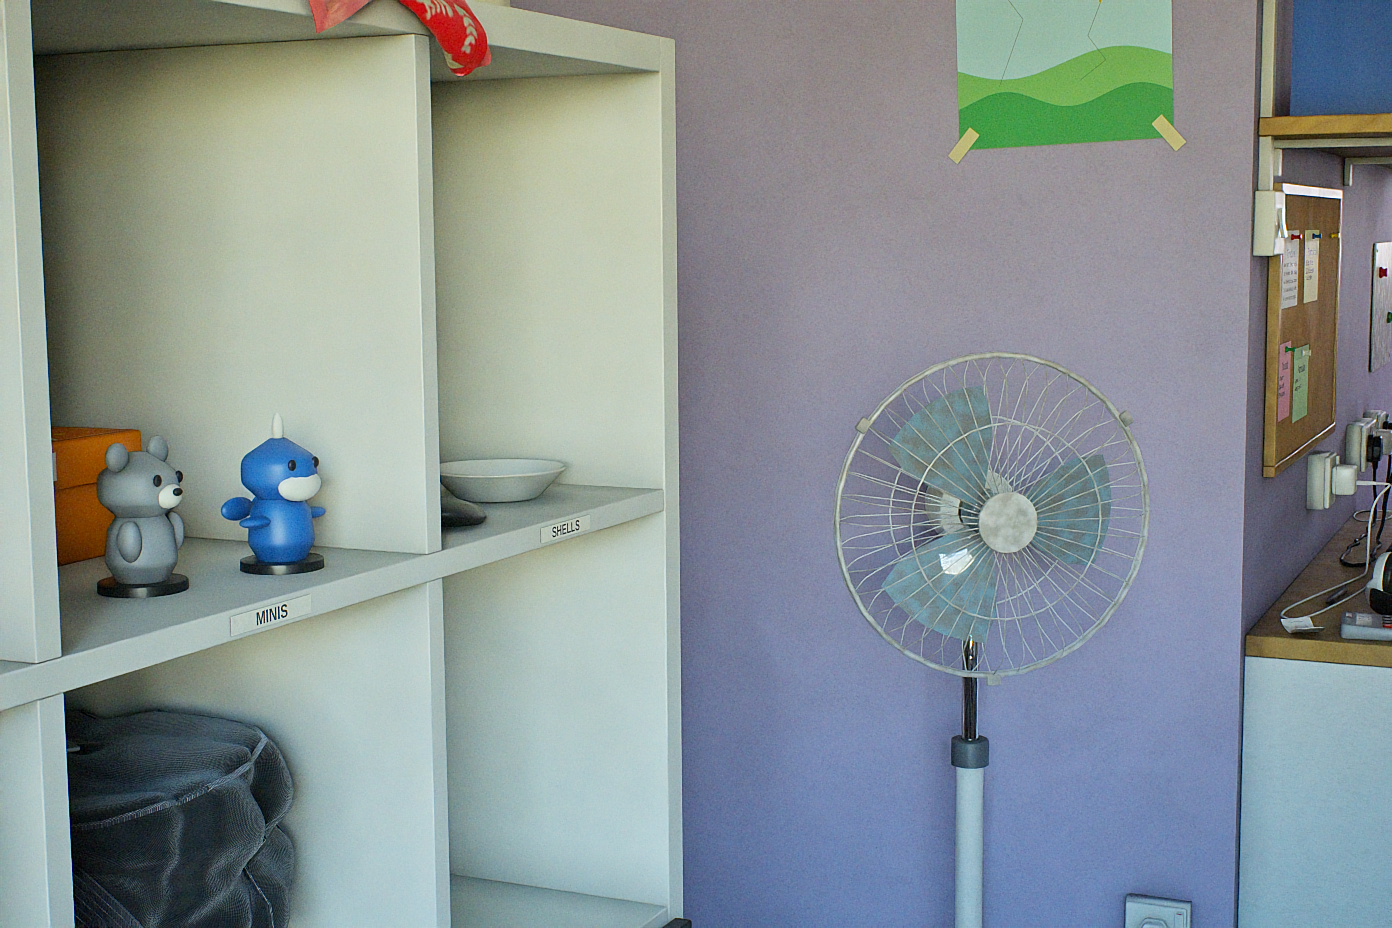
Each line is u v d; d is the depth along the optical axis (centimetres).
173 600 112.9
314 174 128.5
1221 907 271.0
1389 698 261.4
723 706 299.8
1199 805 270.7
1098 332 269.2
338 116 127.3
